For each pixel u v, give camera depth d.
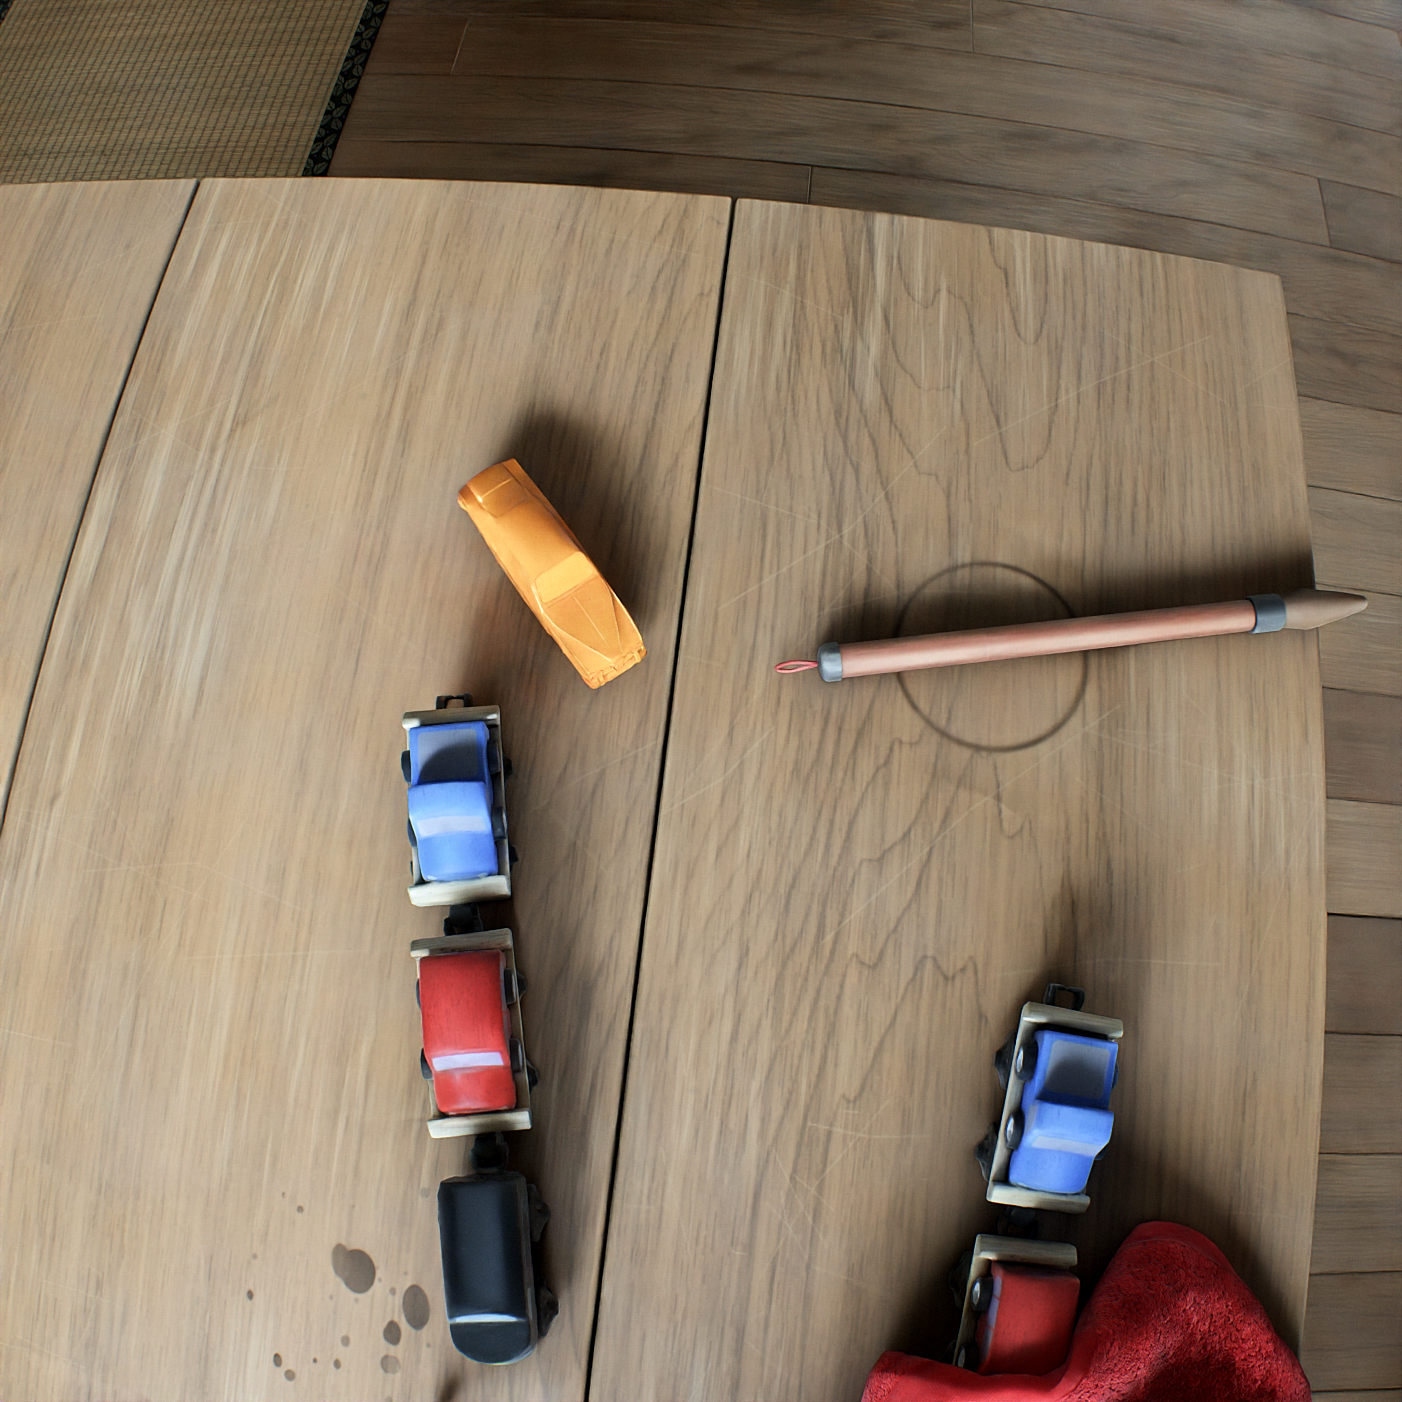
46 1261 0.371
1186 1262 0.351
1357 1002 1.091
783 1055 0.397
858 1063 0.396
